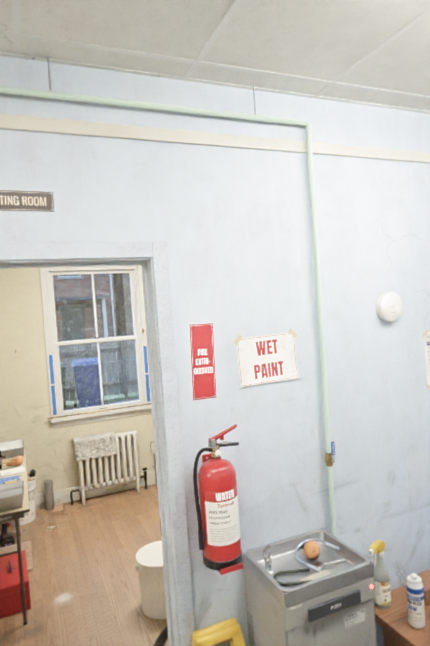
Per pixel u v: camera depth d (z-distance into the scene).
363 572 1.756
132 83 1.745
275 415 1.982
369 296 2.179
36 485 4.604
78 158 1.669
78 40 1.519
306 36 1.585
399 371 2.250
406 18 1.522
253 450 1.941
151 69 1.730
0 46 1.522
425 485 2.314
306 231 2.044
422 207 2.309
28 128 1.593
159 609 2.807
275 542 1.971
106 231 1.707
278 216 1.989
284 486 1.999
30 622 2.863
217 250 1.879
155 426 1.842
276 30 1.539
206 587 1.858
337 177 2.109
